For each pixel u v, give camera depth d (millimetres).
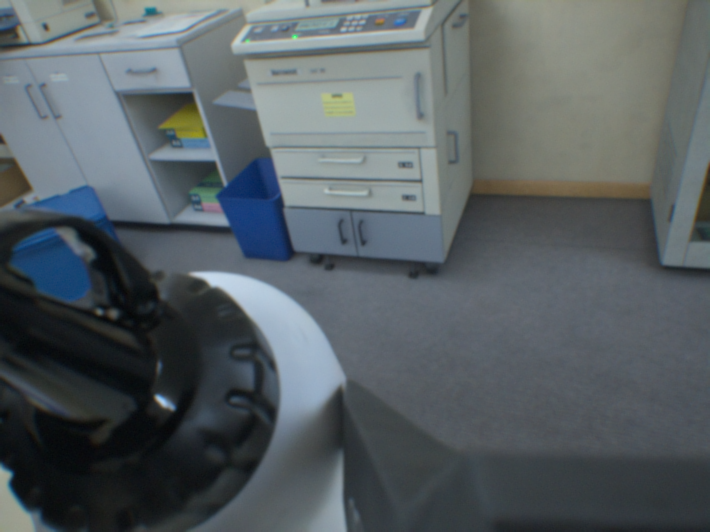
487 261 2072
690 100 1604
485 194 2489
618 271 1907
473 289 1949
